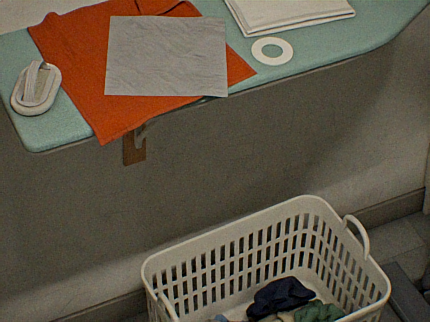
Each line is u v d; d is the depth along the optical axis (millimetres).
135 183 3057
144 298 3260
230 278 3243
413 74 3328
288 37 2631
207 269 3186
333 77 3192
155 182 3087
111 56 2556
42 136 2362
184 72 2524
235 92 2513
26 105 2403
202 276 3322
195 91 2478
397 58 3268
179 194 3147
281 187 3311
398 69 3291
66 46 2574
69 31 2610
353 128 3325
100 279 3169
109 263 3155
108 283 3189
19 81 2468
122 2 2706
